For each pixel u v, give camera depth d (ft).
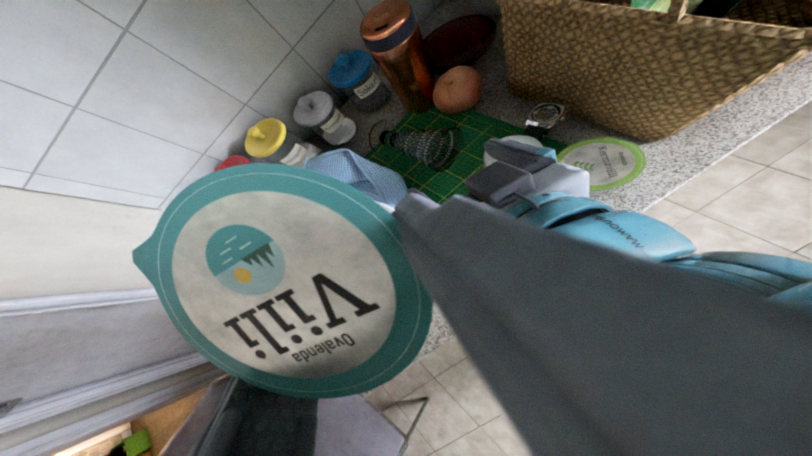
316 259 0.185
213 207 0.199
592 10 0.652
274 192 0.182
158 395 3.568
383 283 0.175
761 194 2.797
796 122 2.792
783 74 0.863
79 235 1.456
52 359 2.374
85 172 1.217
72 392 2.923
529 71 1.012
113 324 2.471
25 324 1.903
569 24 0.735
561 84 0.977
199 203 0.201
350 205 0.169
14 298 1.534
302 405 0.240
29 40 0.840
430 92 1.300
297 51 1.322
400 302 0.175
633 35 0.659
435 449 3.648
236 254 0.203
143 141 1.251
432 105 1.393
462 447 3.511
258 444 0.193
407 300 0.173
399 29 0.931
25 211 1.220
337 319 0.191
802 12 0.862
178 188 1.551
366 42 1.002
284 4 1.140
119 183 1.341
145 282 2.052
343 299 0.186
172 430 6.156
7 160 1.034
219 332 0.227
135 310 2.491
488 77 1.328
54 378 2.618
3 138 0.980
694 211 3.001
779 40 0.496
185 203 0.205
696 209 2.992
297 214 0.181
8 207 1.171
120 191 1.375
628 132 0.997
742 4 0.934
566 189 0.495
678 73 0.677
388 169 1.340
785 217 2.688
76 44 0.901
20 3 0.779
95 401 3.179
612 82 0.831
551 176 0.514
